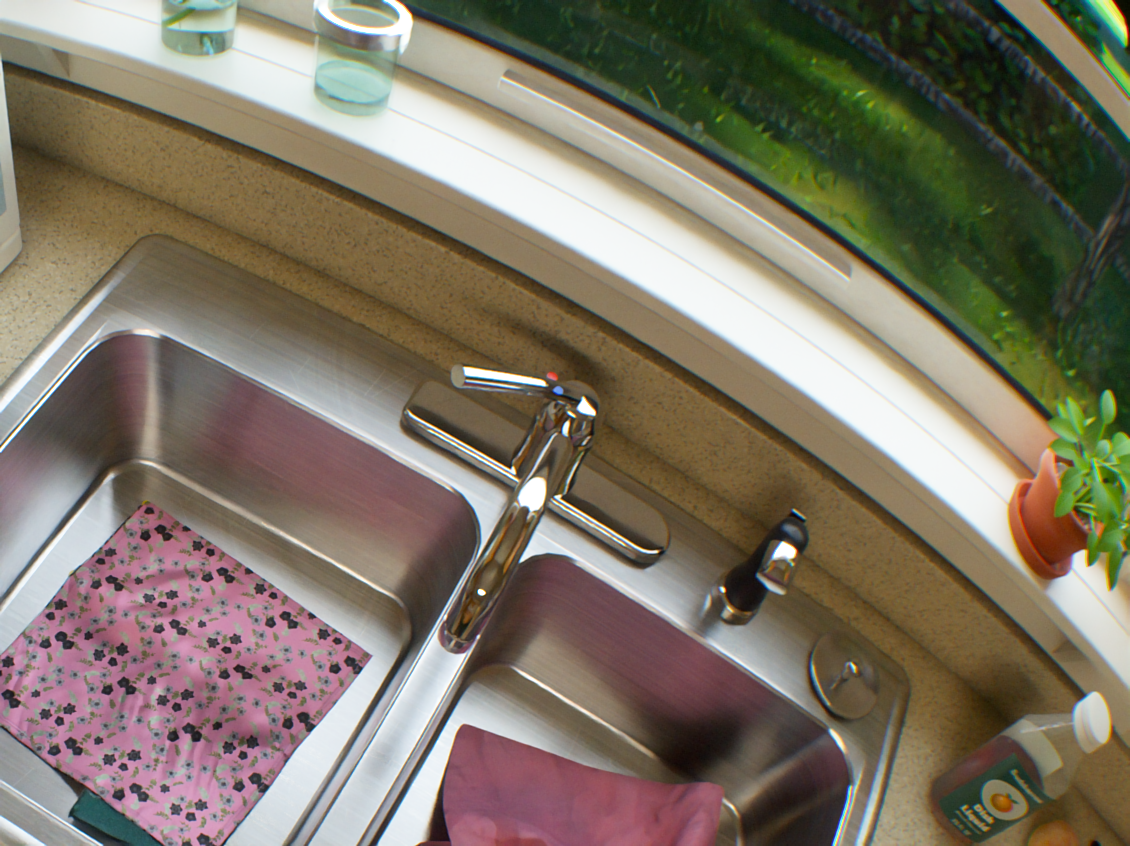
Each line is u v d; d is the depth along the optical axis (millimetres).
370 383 899
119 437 1043
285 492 997
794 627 808
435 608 933
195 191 952
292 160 860
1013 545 614
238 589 1023
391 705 787
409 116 762
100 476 1070
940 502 632
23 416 886
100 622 1007
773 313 691
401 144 747
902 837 732
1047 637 667
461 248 839
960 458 645
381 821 895
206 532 1050
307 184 868
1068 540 551
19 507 956
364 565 1014
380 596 1023
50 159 1019
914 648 802
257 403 919
